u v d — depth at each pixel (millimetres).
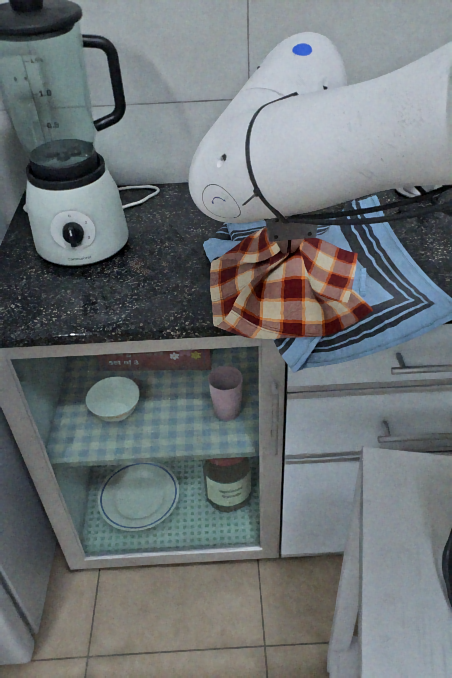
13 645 1263
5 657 1300
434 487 803
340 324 897
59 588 1497
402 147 446
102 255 1040
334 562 1520
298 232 831
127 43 1110
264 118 533
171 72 1146
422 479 813
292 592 1467
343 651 1222
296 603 1447
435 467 827
